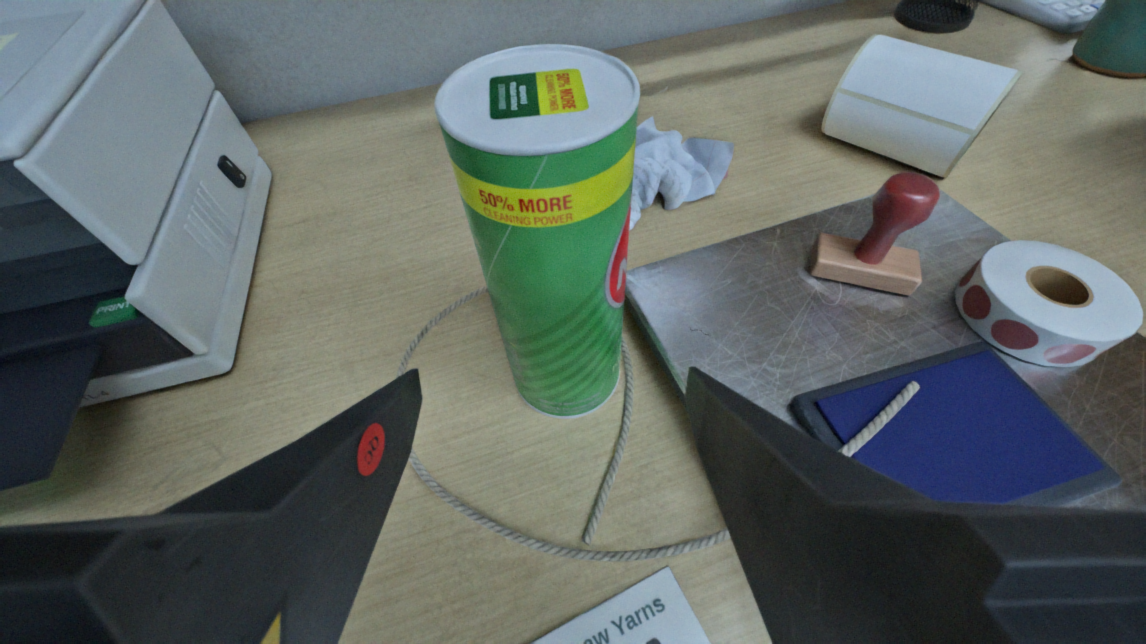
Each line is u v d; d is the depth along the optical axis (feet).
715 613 0.697
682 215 1.231
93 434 0.925
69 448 0.909
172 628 0.177
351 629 0.706
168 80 0.988
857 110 1.232
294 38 1.526
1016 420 0.684
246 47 1.504
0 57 0.776
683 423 0.880
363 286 1.131
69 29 0.843
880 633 0.208
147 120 0.893
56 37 0.817
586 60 0.543
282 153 1.499
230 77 1.551
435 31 1.637
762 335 0.843
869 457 0.662
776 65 1.692
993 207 1.193
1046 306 0.756
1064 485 0.636
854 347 0.818
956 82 1.104
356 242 1.228
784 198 1.252
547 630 0.694
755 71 1.673
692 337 0.847
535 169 0.447
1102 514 0.169
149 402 0.963
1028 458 0.651
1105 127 1.374
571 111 0.475
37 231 1.163
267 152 1.507
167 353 0.878
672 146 1.323
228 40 1.476
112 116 0.806
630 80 0.505
